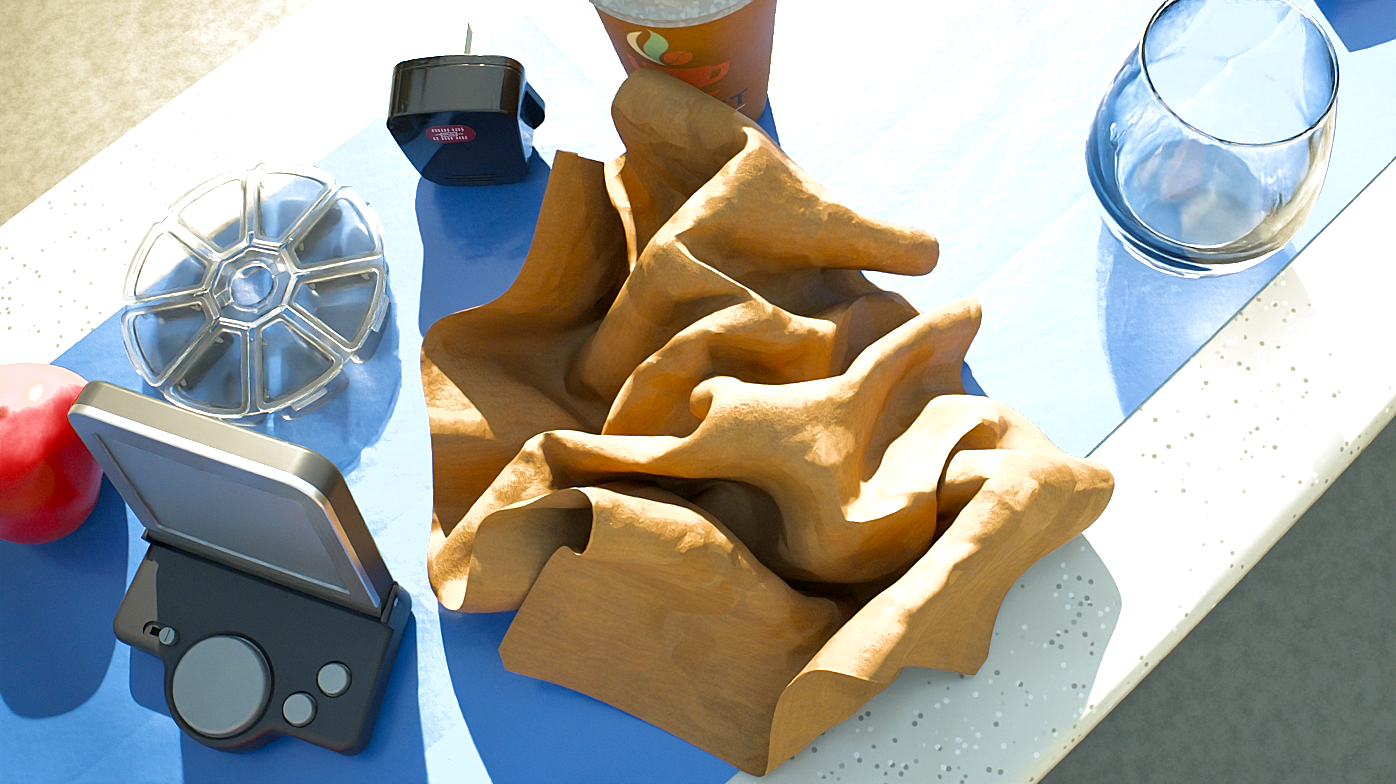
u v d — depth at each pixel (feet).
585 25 1.915
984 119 1.858
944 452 1.430
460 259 1.750
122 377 1.664
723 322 1.435
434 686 1.508
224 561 1.489
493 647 1.531
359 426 1.646
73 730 1.463
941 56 1.902
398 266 1.744
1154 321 1.731
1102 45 1.916
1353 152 1.848
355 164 1.810
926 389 1.631
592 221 1.578
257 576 1.515
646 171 1.699
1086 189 1.814
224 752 1.462
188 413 1.299
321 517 1.303
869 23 1.924
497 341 1.607
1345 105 1.882
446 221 1.774
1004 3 1.945
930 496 1.407
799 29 1.918
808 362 1.494
